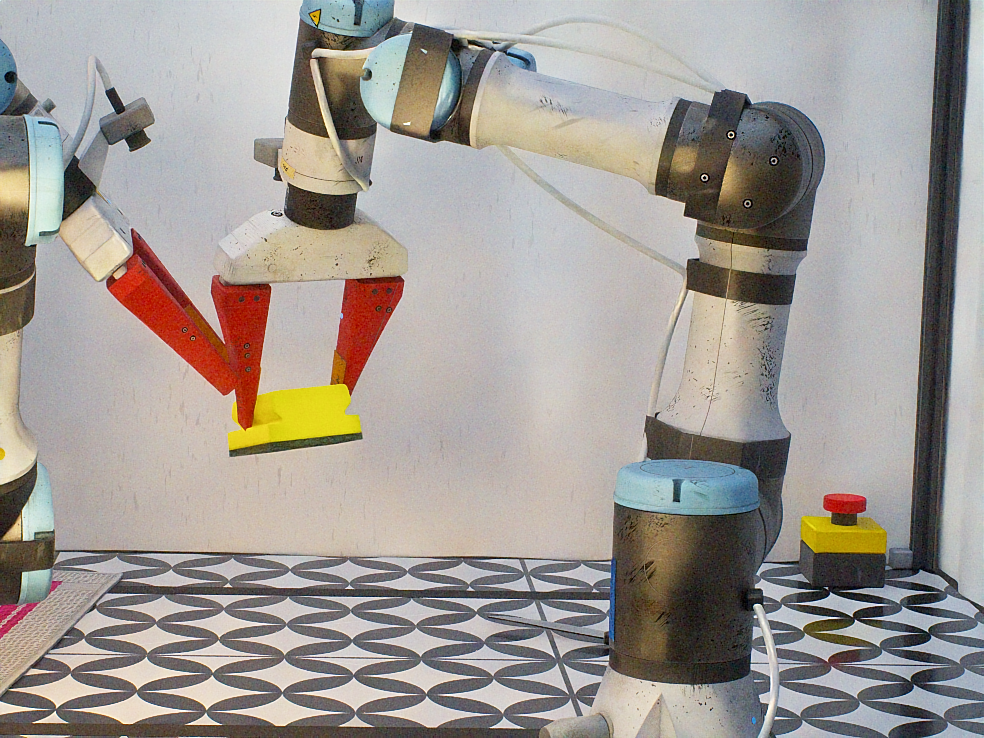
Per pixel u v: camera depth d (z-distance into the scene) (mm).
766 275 1642
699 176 1541
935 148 2377
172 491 2403
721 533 1539
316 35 1694
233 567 2347
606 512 2428
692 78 1543
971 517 2302
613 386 2412
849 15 2388
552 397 2408
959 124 2392
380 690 1924
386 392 2396
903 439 2440
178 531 2408
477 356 2404
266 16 2348
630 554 1554
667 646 1546
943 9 2360
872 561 2339
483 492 2423
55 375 2377
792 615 2220
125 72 2349
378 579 2314
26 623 2090
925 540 2431
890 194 2410
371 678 1959
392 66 1565
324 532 2409
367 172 1751
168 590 2242
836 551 2335
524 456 2419
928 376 2405
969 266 2358
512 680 1966
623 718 1557
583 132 1567
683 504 1533
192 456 2399
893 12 2388
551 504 2421
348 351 1830
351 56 1663
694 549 1536
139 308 1728
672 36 2378
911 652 2097
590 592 2286
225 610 2172
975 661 2073
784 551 2449
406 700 1897
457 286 2392
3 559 1540
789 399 2429
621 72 2373
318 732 1803
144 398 2391
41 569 1552
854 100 2399
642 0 2369
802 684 1981
